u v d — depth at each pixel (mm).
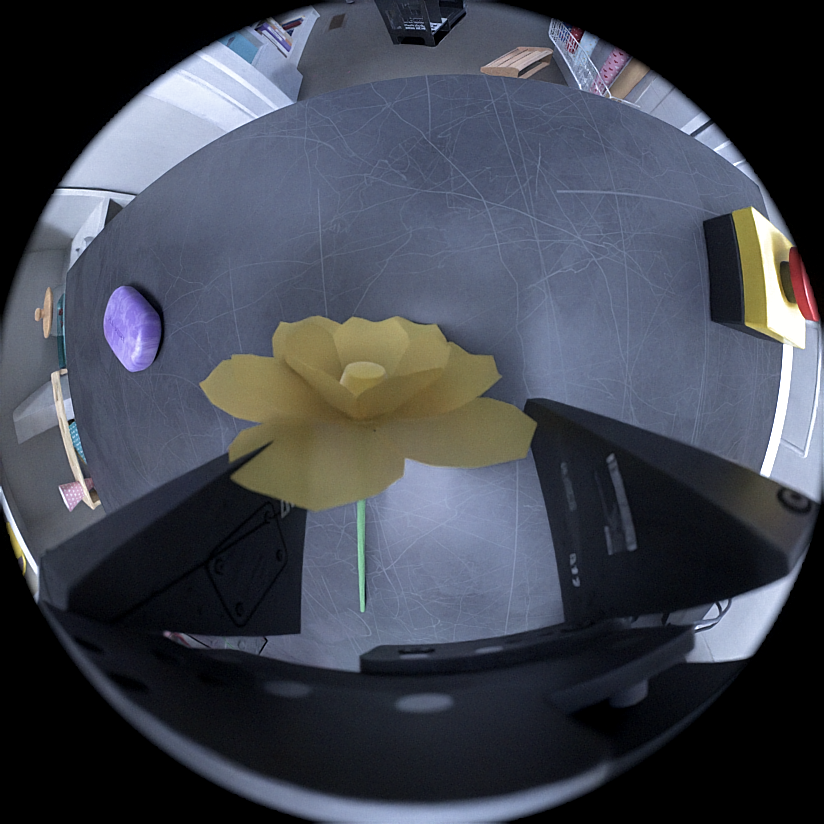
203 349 175
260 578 59
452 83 98
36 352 306
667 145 78
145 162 260
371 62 661
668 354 125
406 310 147
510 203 121
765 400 108
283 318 159
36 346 303
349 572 207
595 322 130
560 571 72
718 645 454
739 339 106
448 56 606
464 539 179
